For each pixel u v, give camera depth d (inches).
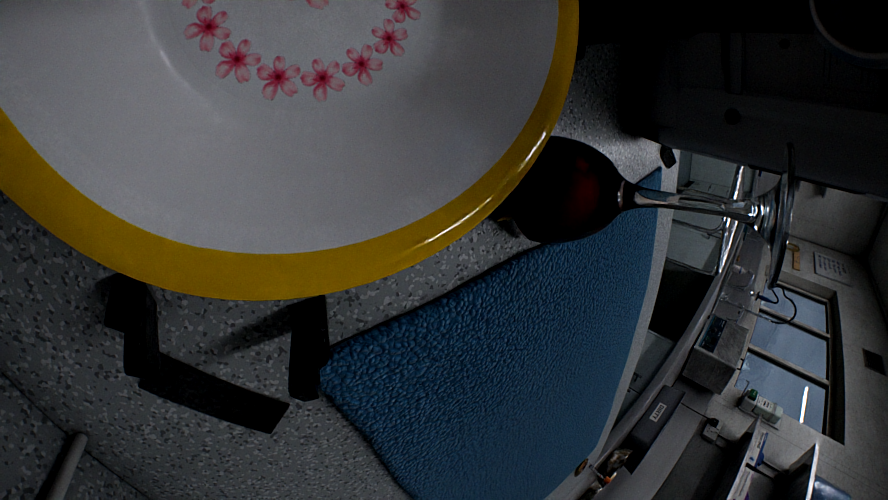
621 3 3.98
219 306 4.24
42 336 2.36
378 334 5.98
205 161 2.89
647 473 43.31
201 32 2.76
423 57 4.66
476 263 7.16
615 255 11.22
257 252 2.88
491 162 4.28
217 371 4.45
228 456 4.90
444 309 6.76
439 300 6.73
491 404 9.40
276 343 5.00
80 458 2.69
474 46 4.52
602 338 13.31
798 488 23.76
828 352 49.80
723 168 108.27
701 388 55.41
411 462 8.05
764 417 41.28
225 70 3.16
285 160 3.64
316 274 3.22
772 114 5.06
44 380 2.40
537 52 4.30
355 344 5.74
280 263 3.00
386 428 6.97
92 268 2.82
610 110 8.55
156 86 2.50
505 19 4.30
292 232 3.20
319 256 3.25
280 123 3.83
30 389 2.23
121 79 2.05
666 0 3.31
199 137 2.93
